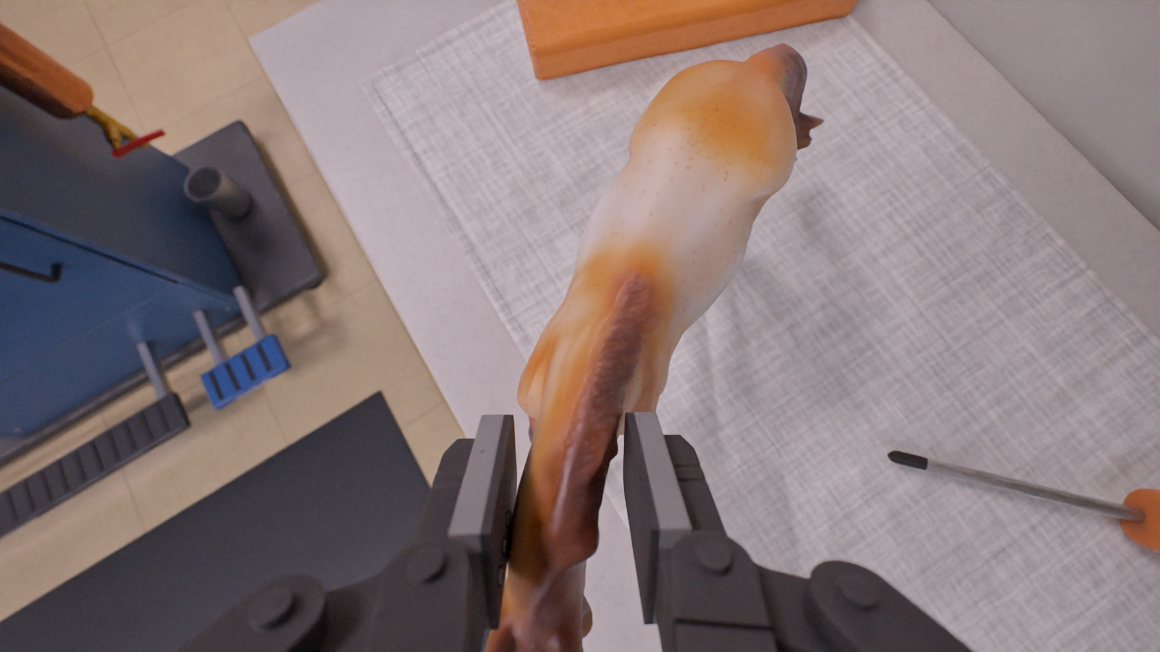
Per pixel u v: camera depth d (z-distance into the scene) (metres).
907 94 0.283
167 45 1.210
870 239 0.264
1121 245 0.259
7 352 0.750
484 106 0.294
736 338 0.255
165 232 0.847
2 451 0.933
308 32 0.313
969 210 0.266
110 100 1.180
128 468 0.975
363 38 0.310
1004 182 0.268
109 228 0.724
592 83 0.294
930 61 0.289
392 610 0.066
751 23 0.281
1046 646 0.218
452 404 0.255
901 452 0.232
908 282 0.258
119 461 0.833
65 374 0.859
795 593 0.074
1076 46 0.266
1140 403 0.239
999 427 0.240
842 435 0.242
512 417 0.112
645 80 0.293
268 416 0.987
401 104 0.297
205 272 0.889
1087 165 0.270
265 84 1.171
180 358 0.973
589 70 0.297
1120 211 0.263
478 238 0.275
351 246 1.064
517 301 0.265
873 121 0.280
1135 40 0.244
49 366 0.823
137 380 0.958
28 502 0.823
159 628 0.897
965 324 0.252
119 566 0.925
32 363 0.795
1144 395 0.240
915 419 0.242
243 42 1.202
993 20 0.293
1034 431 0.238
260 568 0.913
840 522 0.233
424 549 0.073
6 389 0.814
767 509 0.236
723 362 0.253
